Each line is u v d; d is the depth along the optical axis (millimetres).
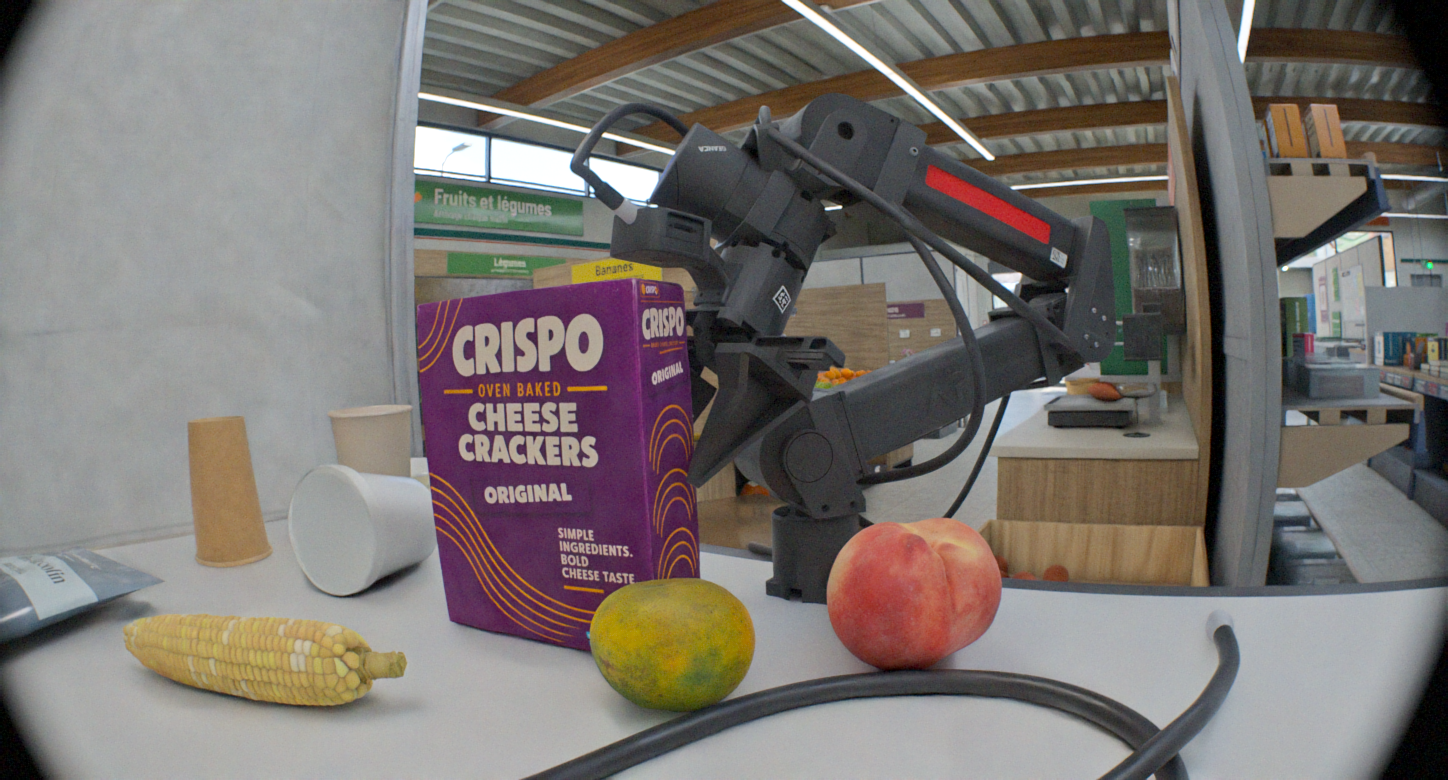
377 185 856
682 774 266
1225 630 285
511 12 4924
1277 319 832
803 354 396
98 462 540
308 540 488
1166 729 201
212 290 663
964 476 5255
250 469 567
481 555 415
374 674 305
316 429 776
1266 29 4102
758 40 6031
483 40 5432
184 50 595
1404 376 2730
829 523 464
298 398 753
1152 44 4855
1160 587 408
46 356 477
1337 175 739
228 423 541
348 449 610
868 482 469
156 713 251
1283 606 316
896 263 8378
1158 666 296
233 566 527
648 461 372
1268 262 834
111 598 341
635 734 279
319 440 779
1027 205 504
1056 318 511
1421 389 2416
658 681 296
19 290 444
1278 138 847
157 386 612
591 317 375
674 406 400
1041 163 9475
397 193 829
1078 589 436
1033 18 5043
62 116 461
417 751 273
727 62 6637
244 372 697
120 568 402
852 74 6694
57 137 460
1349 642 241
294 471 744
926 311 7921
